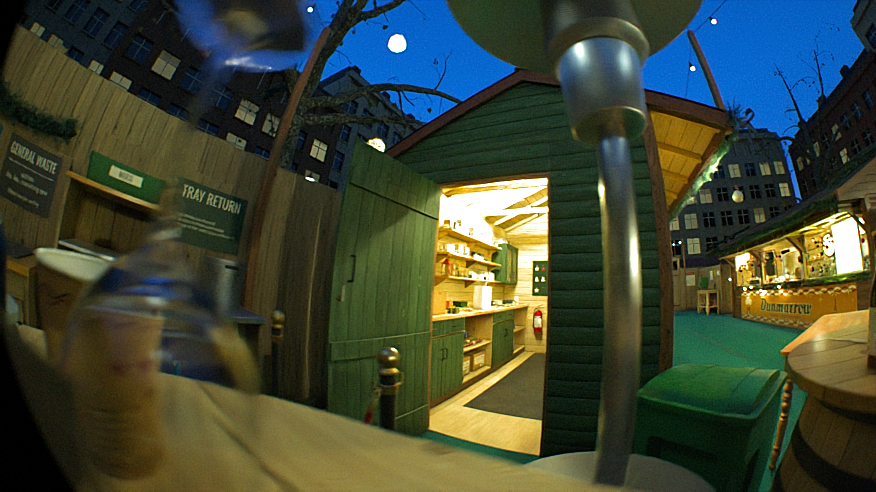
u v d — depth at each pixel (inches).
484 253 185.10
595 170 74.69
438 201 89.49
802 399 48.26
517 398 101.16
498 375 133.19
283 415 6.33
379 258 64.35
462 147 93.36
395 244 69.96
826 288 108.70
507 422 79.09
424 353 74.63
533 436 69.10
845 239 96.32
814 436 8.48
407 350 68.54
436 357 91.81
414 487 4.58
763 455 20.27
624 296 16.43
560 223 74.29
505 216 202.47
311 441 5.47
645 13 30.84
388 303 65.10
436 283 129.26
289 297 68.36
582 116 19.88
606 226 18.61
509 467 5.75
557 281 70.22
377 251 64.01
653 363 55.86
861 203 78.27
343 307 52.81
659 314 58.59
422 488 4.59
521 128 87.05
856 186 79.70
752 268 237.27
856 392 5.63
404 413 62.58
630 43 19.83
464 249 148.31
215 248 47.49
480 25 34.48
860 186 78.20
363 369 54.28
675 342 186.59
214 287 40.37
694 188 107.09
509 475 5.38
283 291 66.80
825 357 12.11
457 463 5.85
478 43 36.61
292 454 4.57
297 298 70.87
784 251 244.13
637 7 30.53
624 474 12.83
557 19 21.35
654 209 65.95
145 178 25.32
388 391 27.78
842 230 99.65
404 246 73.04
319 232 81.58
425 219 82.54
